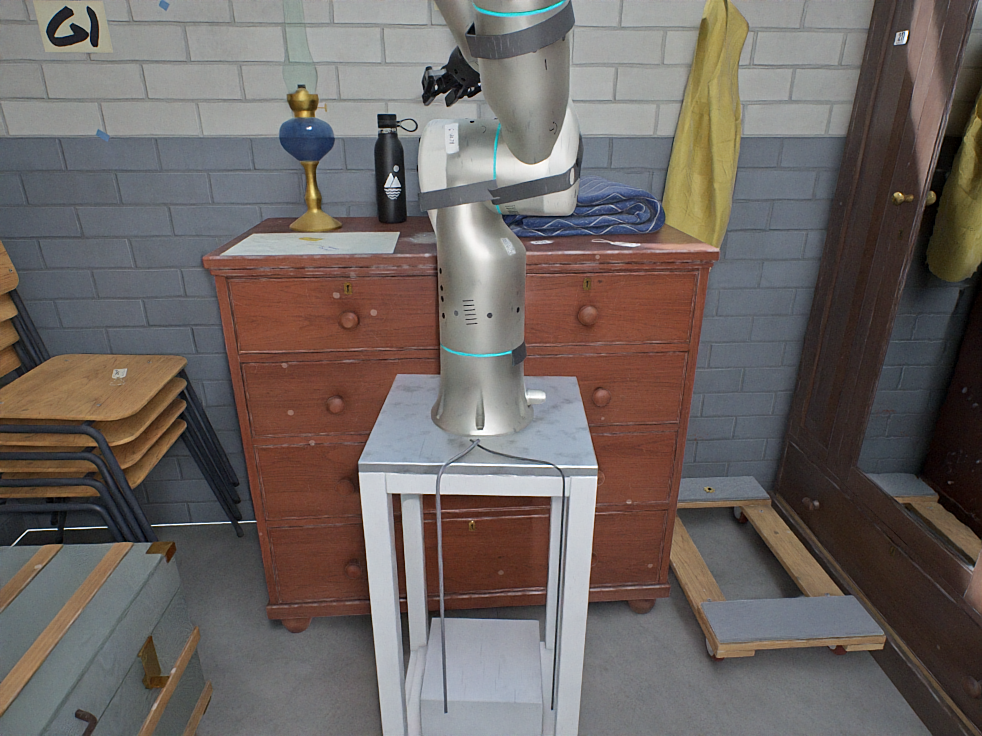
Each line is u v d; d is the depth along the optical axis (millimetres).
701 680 1483
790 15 1588
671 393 1404
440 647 1172
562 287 1290
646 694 1447
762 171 1733
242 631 1621
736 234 1796
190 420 1907
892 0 1460
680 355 1370
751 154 1713
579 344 1338
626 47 1592
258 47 1538
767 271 1845
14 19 1483
